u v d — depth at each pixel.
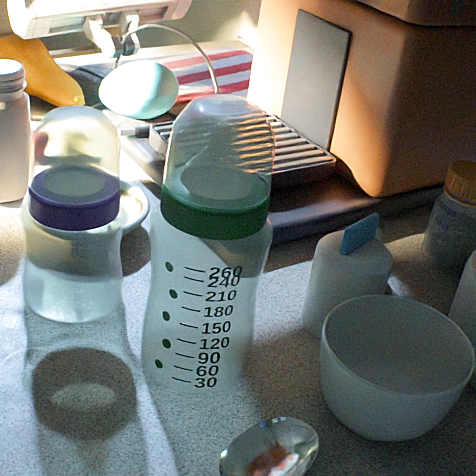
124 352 0.459
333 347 0.438
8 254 0.531
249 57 0.956
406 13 0.544
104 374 0.439
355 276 0.460
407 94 0.573
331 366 0.391
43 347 0.452
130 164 0.675
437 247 0.583
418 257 0.599
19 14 0.708
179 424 0.413
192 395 0.434
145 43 1.277
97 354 0.454
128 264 0.541
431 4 0.537
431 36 0.556
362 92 0.603
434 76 0.579
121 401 0.422
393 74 0.569
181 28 1.175
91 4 0.742
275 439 0.406
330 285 0.470
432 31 0.557
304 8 0.640
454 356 0.423
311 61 0.642
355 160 0.627
